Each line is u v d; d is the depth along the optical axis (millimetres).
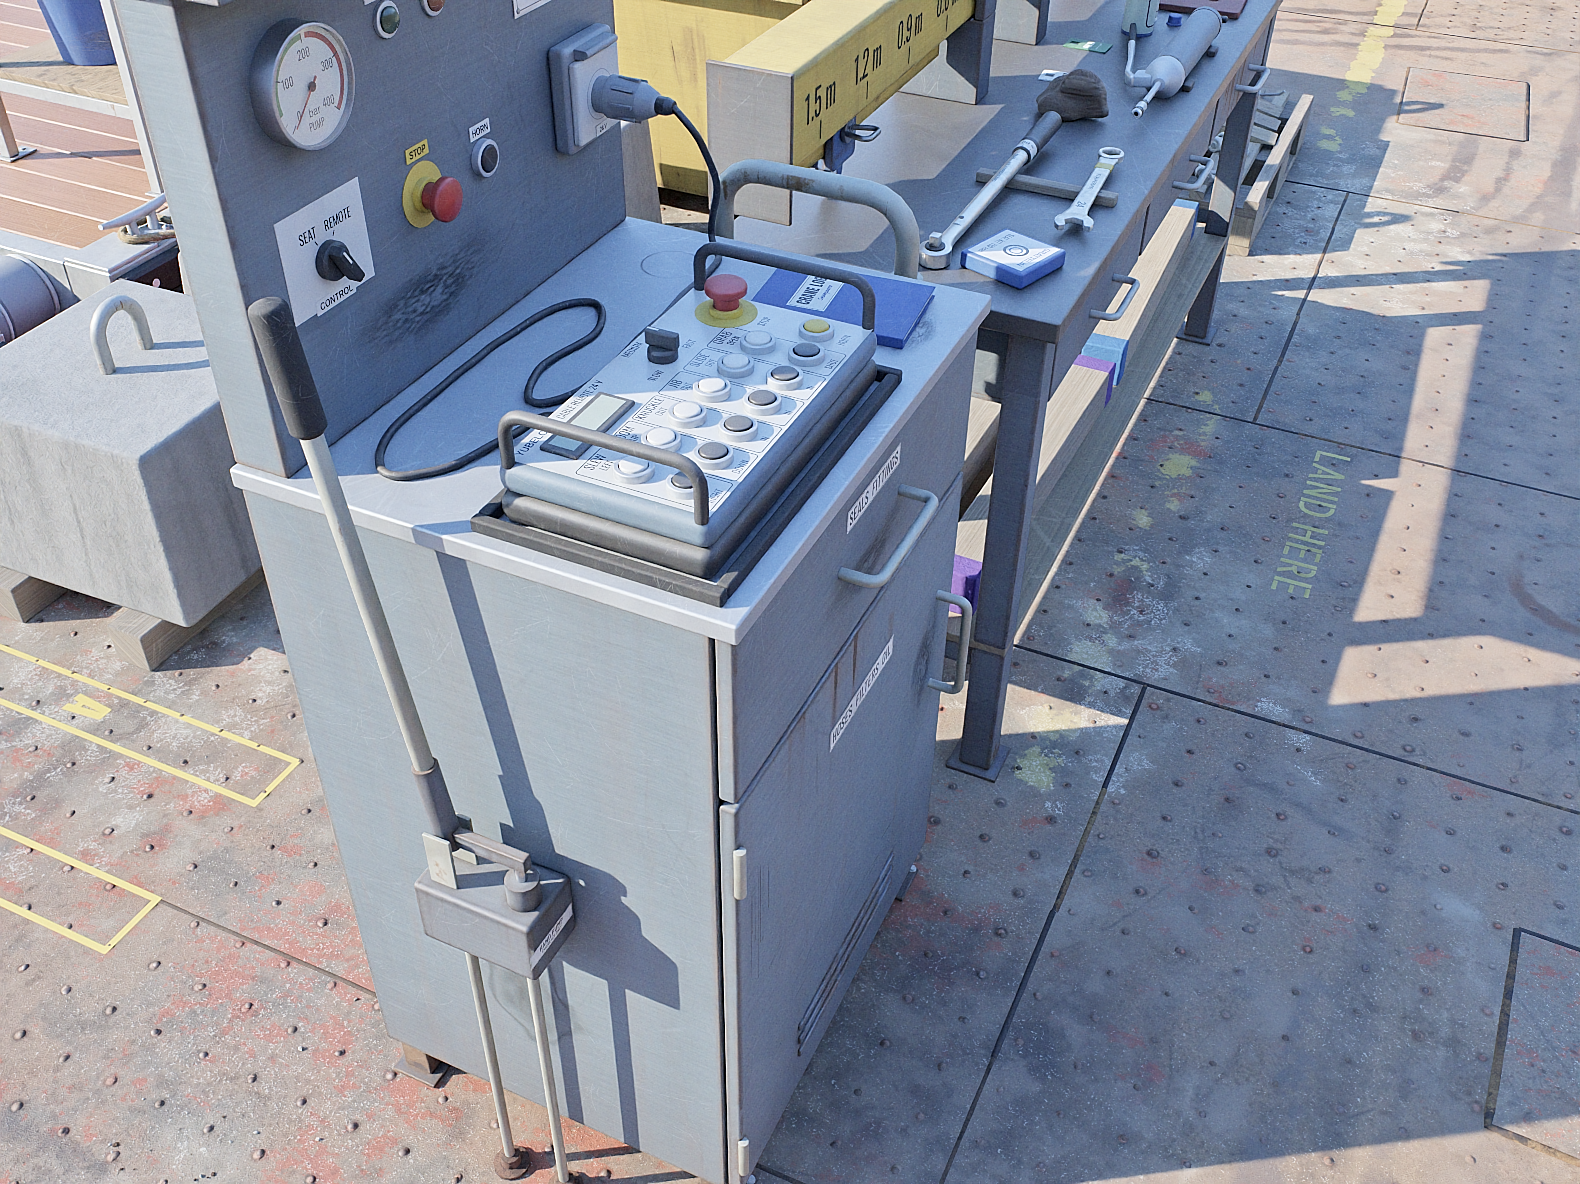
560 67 1463
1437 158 4209
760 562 1199
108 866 2132
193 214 1145
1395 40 4999
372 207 1286
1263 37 2879
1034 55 2500
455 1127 1814
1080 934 2053
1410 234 3817
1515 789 2278
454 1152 1788
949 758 2309
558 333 1491
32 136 4243
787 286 1550
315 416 1144
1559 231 3844
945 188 2069
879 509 1427
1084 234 1958
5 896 2088
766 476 1210
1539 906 2099
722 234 1719
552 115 1502
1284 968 2011
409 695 1312
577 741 1317
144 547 2354
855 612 1448
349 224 1263
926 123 2257
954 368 1536
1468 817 2231
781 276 1568
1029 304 1803
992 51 2513
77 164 4089
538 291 1562
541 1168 1773
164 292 2666
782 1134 1811
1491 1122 1830
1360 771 2304
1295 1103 1851
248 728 2356
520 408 1379
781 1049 1656
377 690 1408
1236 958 2024
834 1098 1850
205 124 1089
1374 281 3609
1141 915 2080
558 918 1443
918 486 1534
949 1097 1852
